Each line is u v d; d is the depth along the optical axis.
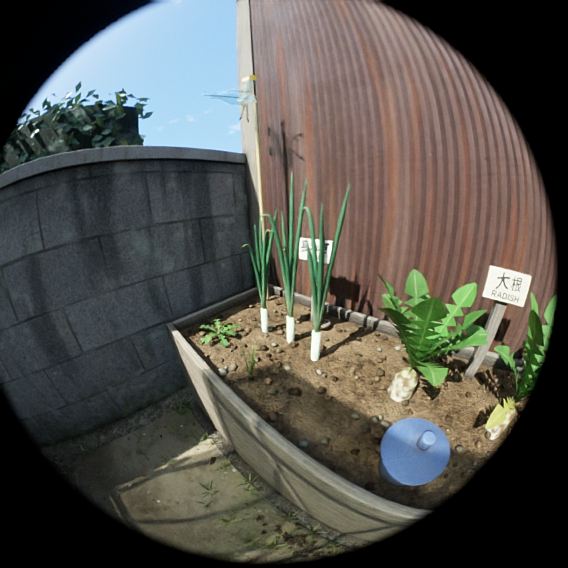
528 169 0.159
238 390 0.421
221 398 0.394
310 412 0.352
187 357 0.522
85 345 0.526
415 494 0.134
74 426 0.456
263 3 0.434
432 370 0.219
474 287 0.259
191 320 0.696
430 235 0.443
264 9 0.458
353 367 0.447
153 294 0.704
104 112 0.571
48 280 0.415
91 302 0.536
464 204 0.349
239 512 0.339
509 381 0.228
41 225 0.372
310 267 0.410
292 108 0.622
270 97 0.674
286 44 0.512
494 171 0.257
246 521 0.307
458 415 0.243
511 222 0.258
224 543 0.214
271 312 0.770
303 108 0.594
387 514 0.111
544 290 0.181
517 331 0.269
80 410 0.492
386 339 0.534
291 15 0.415
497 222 0.291
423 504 0.103
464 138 0.287
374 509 0.128
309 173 0.667
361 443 0.267
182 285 0.789
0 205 0.224
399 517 0.094
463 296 0.277
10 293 0.301
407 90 0.344
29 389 0.323
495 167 0.250
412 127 0.385
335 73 0.461
